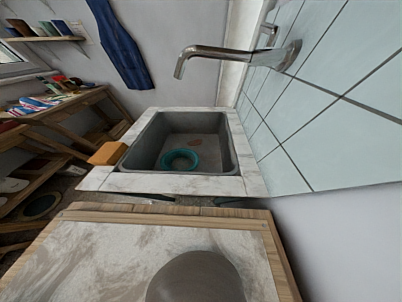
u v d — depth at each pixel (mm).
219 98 1323
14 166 946
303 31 161
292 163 172
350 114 105
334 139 117
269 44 171
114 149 297
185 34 905
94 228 180
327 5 130
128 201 975
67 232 177
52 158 991
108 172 277
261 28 193
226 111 508
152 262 151
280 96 206
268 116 243
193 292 101
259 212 222
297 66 169
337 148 114
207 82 1249
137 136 383
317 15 141
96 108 1545
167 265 128
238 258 152
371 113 92
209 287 104
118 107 1507
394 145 80
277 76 217
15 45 945
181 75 216
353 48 105
